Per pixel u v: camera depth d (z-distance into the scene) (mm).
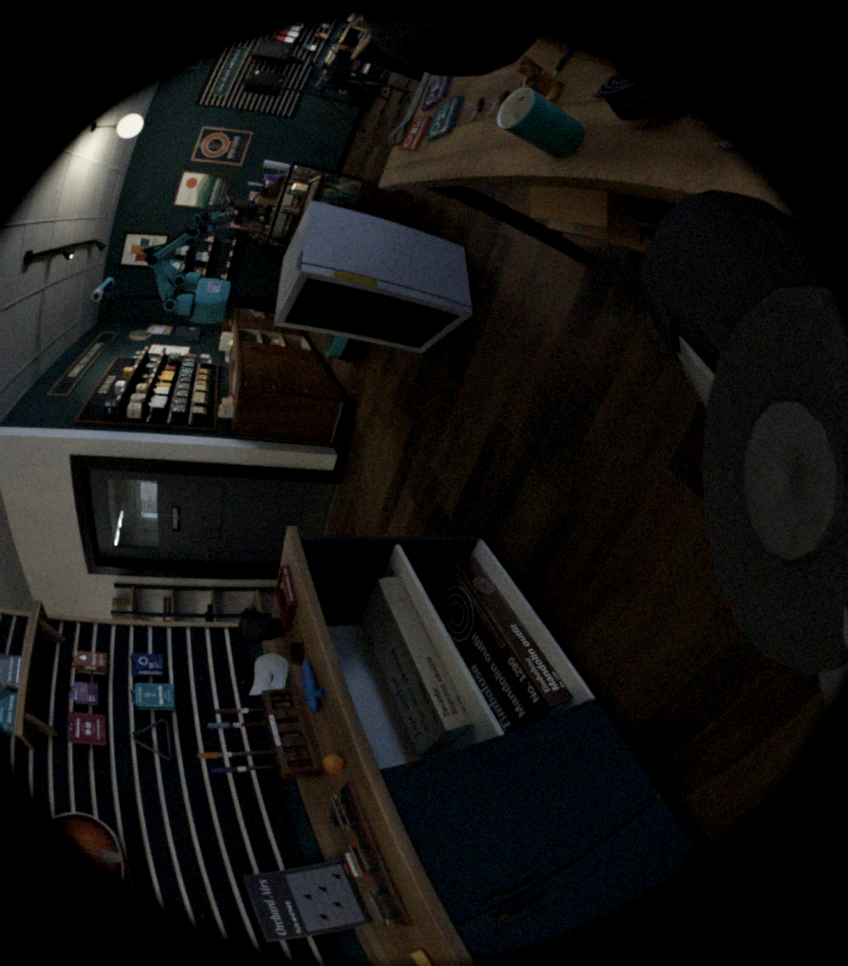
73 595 2999
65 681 996
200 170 3784
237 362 3194
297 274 1587
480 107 580
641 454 1159
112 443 2483
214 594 3626
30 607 2728
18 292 1914
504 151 532
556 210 999
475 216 1928
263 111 3539
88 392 2861
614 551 1233
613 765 889
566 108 397
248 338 4301
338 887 767
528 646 1337
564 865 617
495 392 1799
